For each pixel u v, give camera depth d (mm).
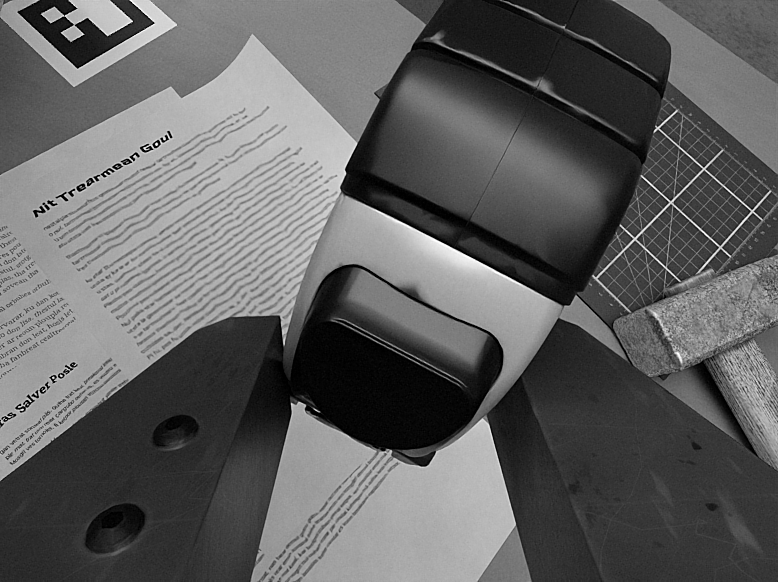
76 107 352
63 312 303
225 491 64
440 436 70
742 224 396
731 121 435
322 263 70
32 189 327
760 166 419
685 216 391
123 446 67
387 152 64
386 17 421
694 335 307
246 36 394
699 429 69
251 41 367
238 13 401
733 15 680
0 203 320
